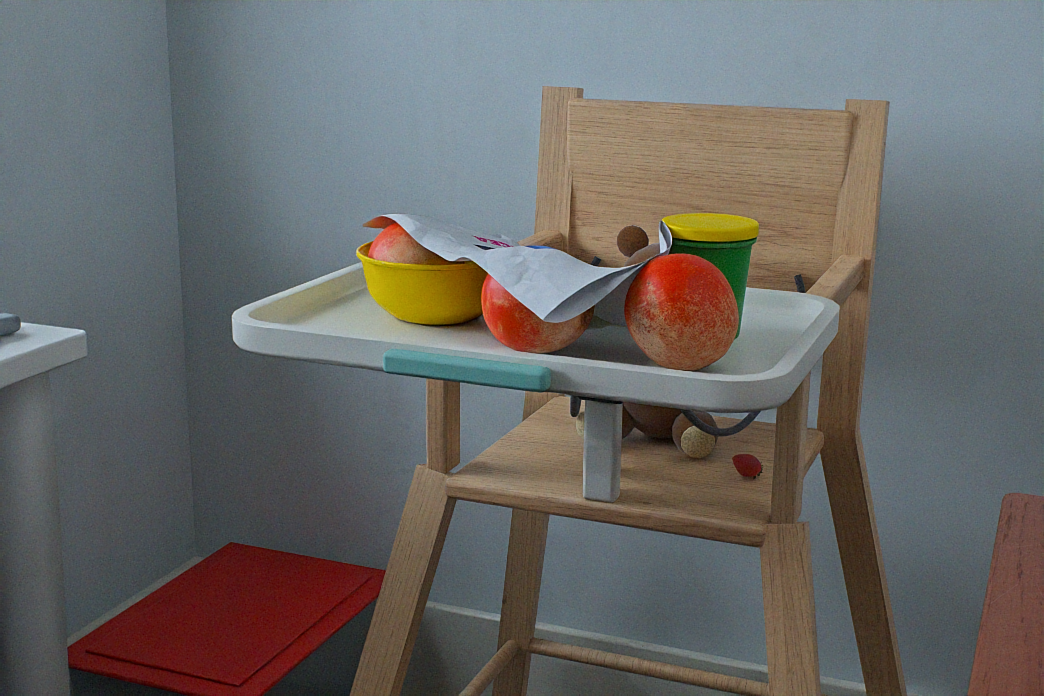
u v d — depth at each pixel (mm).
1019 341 1553
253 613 1773
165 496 1984
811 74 1568
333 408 1917
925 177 1548
